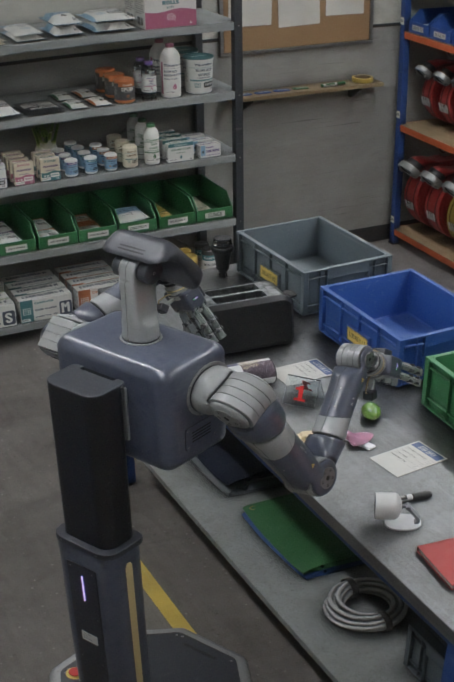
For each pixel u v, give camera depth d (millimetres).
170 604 3459
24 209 5072
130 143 4984
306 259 3832
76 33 4426
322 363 3191
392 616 2984
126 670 2535
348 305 3170
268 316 3218
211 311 3148
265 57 5298
